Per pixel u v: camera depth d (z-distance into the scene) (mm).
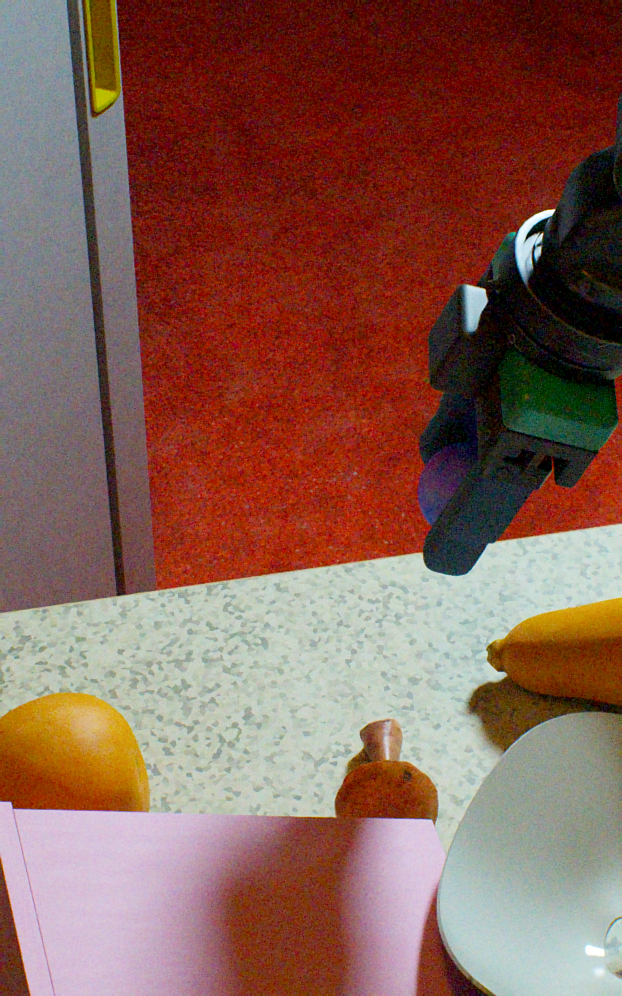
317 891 770
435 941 770
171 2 2698
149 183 2440
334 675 932
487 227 2384
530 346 756
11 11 1498
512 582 969
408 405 2184
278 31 2652
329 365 2226
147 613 957
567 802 816
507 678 930
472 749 904
